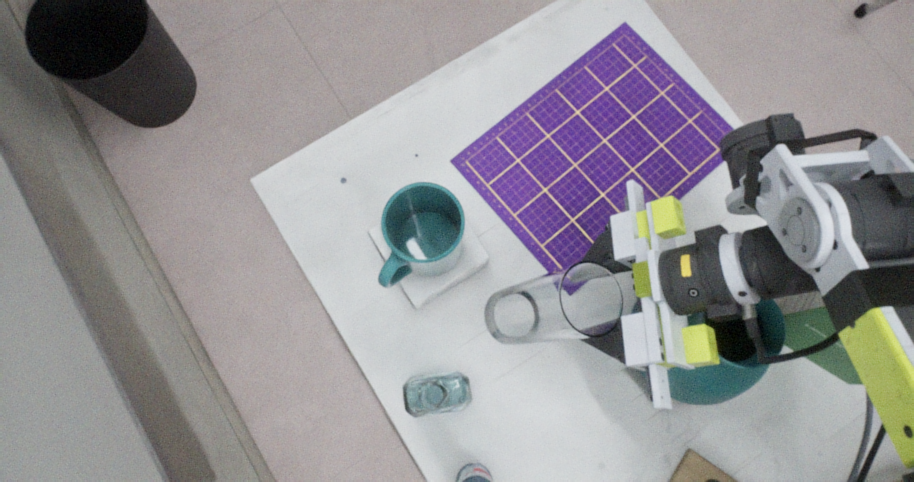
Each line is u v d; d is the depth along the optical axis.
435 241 0.690
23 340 0.614
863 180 0.381
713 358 0.500
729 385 0.575
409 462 1.389
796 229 0.387
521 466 0.688
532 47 0.808
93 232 1.259
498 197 0.758
